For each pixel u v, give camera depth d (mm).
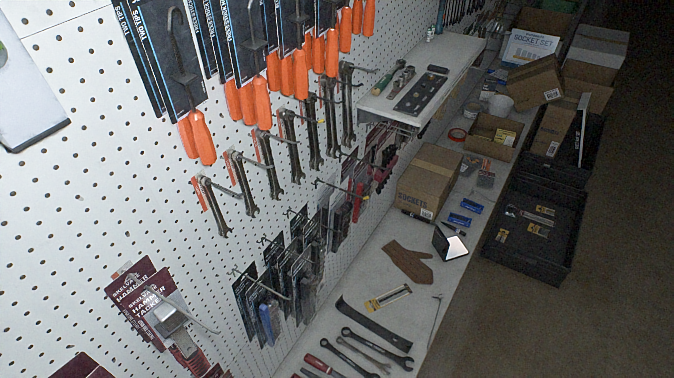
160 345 680
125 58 492
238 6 509
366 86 1136
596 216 2131
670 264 1908
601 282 1849
